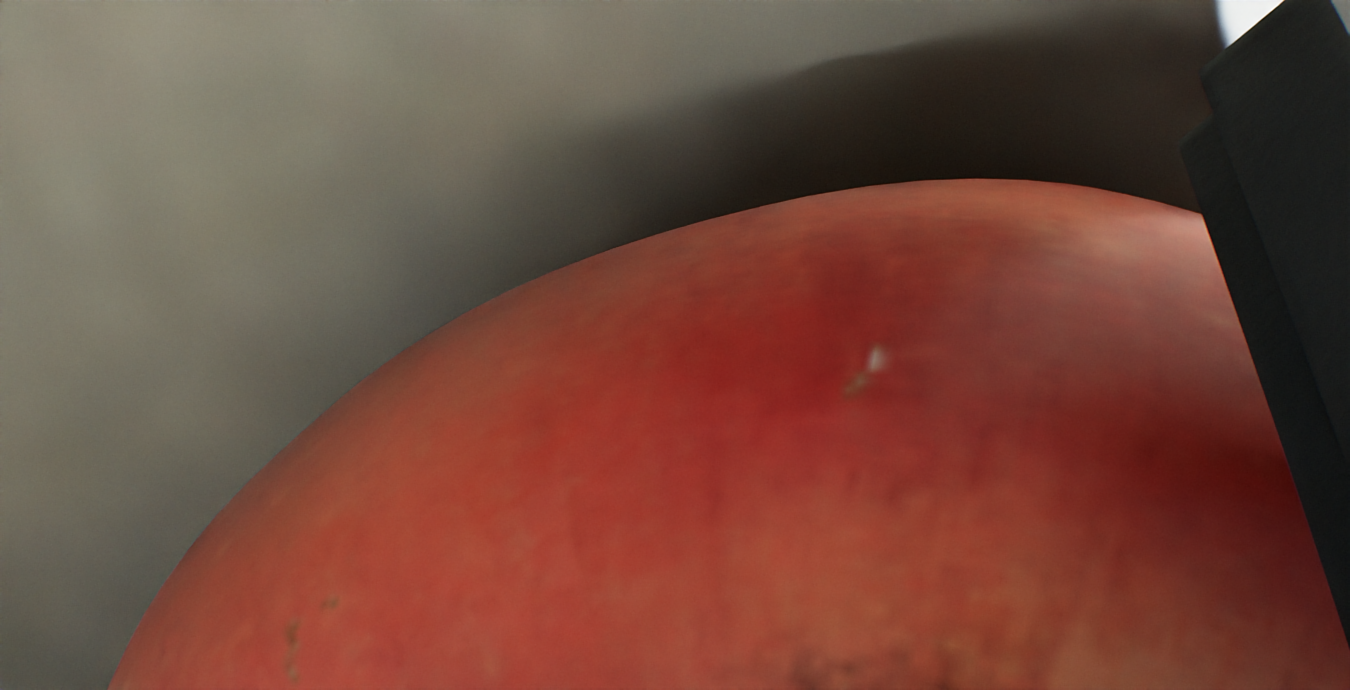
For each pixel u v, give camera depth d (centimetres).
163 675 9.9
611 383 9.3
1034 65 12.9
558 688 8.7
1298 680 8.5
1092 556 8.6
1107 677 8.5
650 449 9.0
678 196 13.4
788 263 9.6
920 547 8.6
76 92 13.6
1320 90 7.7
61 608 14.9
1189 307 9.4
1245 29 12.6
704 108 13.2
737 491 8.8
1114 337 9.2
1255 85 8.0
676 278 9.8
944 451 8.8
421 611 9.1
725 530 8.8
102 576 14.8
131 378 14.2
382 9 13.2
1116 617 8.5
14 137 13.7
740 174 13.3
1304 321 6.9
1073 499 8.7
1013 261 9.5
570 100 13.3
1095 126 12.9
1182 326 9.3
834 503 8.7
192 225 13.8
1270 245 7.3
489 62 13.2
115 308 14.1
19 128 13.7
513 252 13.6
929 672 8.5
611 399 9.2
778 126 13.2
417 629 9.0
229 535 10.2
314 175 13.6
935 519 8.6
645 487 8.9
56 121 13.7
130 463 14.4
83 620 14.9
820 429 8.9
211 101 13.5
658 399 9.1
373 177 13.6
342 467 9.8
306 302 13.9
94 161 13.7
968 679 8.5
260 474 10.6
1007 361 9.0
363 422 10.0
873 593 8.6
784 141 13.2
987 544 8.6
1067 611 8.5
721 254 9.9
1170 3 12.6
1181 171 13.0
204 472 14.4
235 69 13.4
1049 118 13.0
